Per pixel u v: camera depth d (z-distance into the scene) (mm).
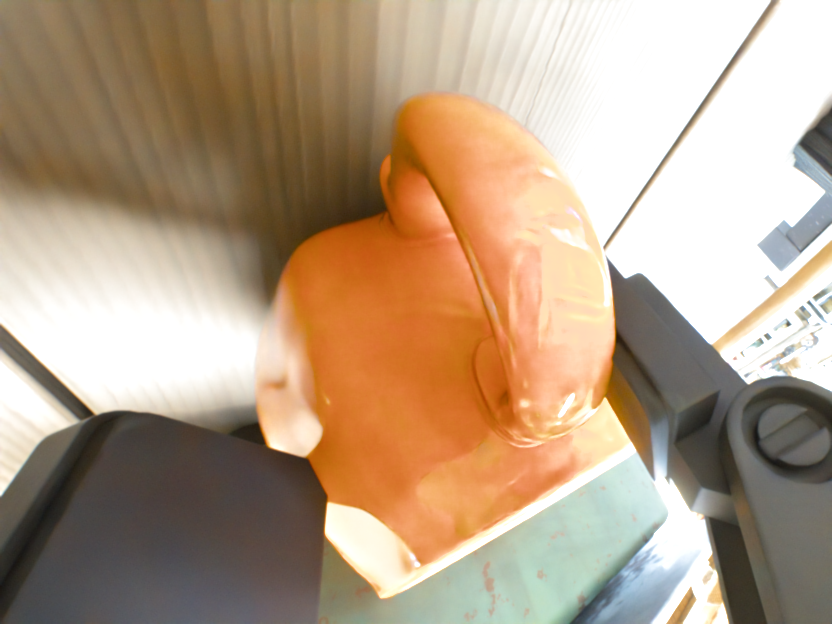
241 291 84
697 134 119
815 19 104
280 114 61
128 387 90
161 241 68
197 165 61
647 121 104
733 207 179
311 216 78
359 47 59
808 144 156
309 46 56
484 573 137
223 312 86
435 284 61
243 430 126
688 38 88
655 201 140
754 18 93
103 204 59
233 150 62
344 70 60
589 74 83
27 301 65
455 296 61
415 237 64
